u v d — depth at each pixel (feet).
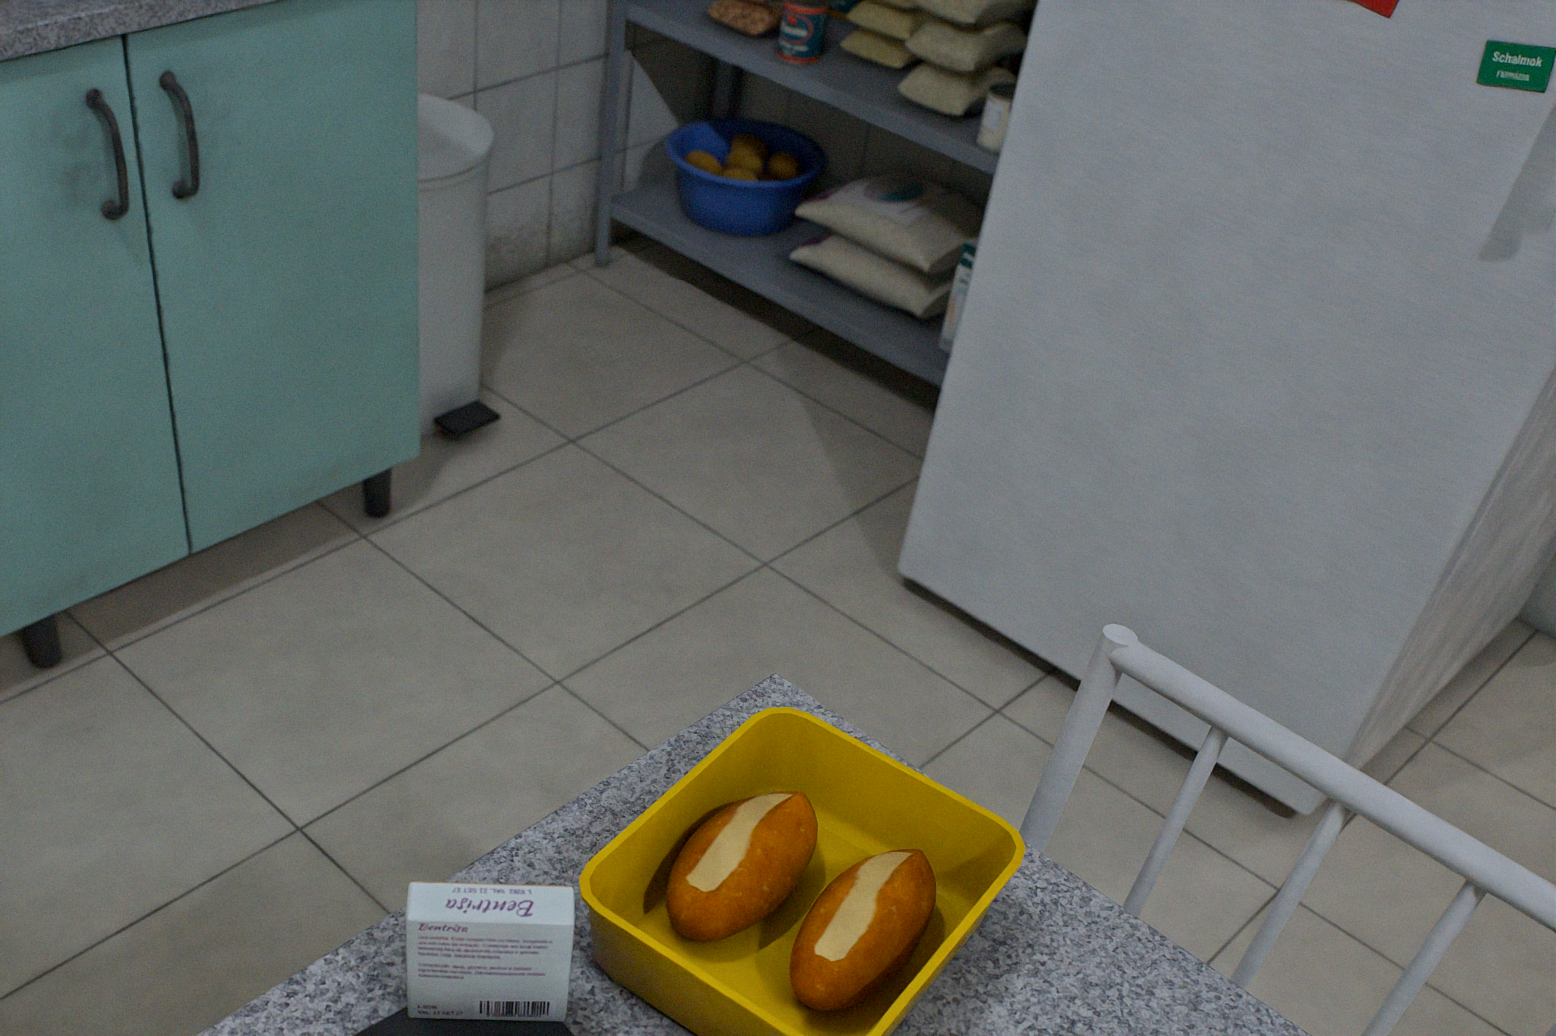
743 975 3.007
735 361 9.733
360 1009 2.894
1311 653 6.494
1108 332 6.527
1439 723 7.625
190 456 6.946
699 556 8.209
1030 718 7.442
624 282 10.399
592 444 8.927
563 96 9.737
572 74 9.691
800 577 8.136
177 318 6.506
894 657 7.707
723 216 9.867
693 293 10.353
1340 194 5.614
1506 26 5.018
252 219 6.505
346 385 7.377
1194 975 3.093
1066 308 6.621
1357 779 2.912
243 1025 2.850
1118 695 7.314
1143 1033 2.979
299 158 6.508
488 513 8.362
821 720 3.246
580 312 10.056
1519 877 2.756
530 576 7.983
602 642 7.636
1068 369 6.744
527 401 9.219
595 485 8.626
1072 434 6.872
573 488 8.590
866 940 2.867
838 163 10.192
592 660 7.531
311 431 7.377
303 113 6.404
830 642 7.759
